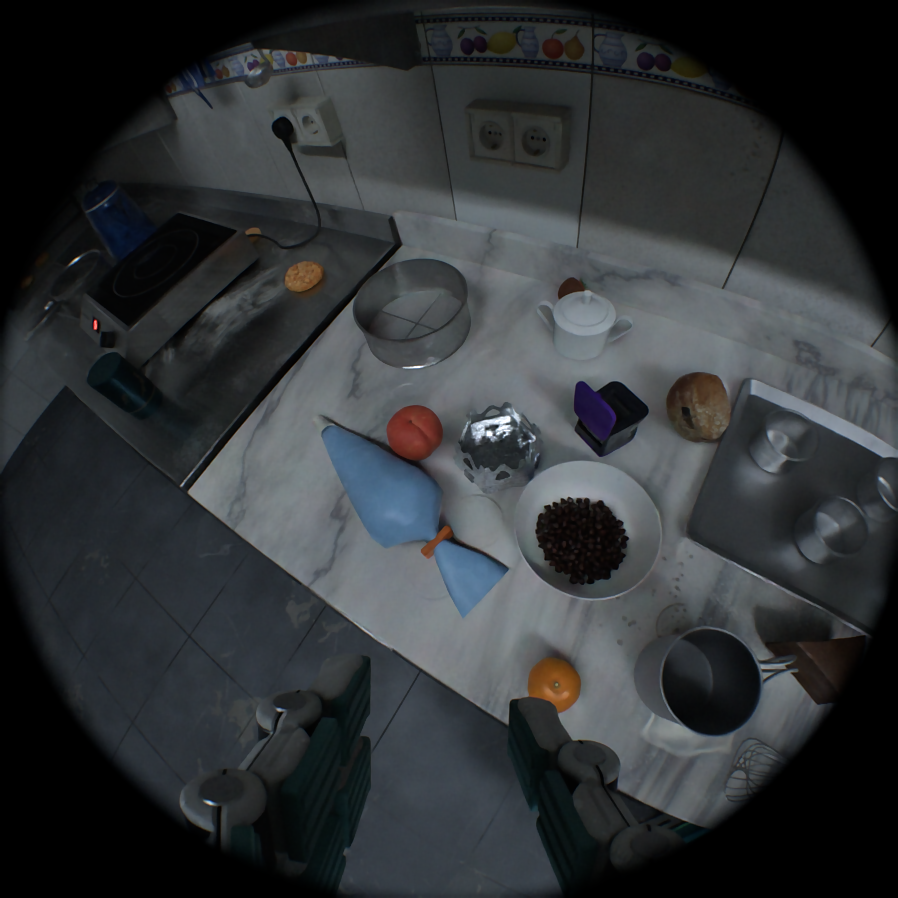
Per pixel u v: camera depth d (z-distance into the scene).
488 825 1.035
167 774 1.192
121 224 0.988
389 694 1.249
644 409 0.531
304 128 0.727
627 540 0.504
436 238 0.821
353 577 0.556
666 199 0.548
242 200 1.057
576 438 0.603
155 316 0.803
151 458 0.717
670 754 0.402
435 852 1.015
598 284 0.706
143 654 1.415
